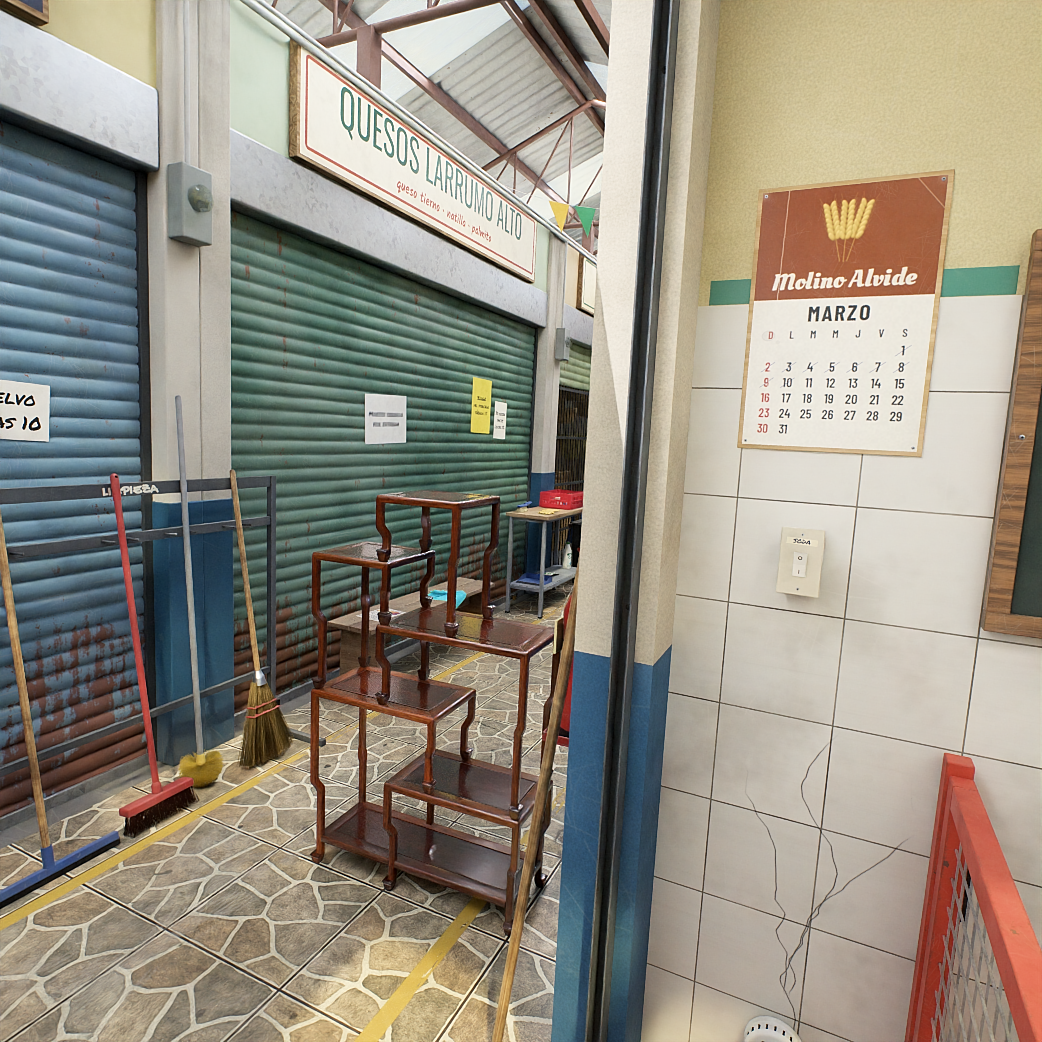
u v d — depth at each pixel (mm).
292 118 3153
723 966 1338
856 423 1145
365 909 2086
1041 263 994
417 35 5579
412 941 1964
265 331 3263
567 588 6624
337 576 3907
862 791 1197
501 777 2194
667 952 1388
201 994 1745
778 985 1293
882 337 1117
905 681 1151
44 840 2124
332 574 3866
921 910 1172
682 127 1088
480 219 4727
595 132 7708
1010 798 1099
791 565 1170
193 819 2511
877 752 1181
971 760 1097
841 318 1141
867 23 1089
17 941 1888
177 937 1934
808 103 1137
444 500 1959
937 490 1106
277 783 2792
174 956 1865
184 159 2636
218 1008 1706
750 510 1238
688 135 1085
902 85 1076
